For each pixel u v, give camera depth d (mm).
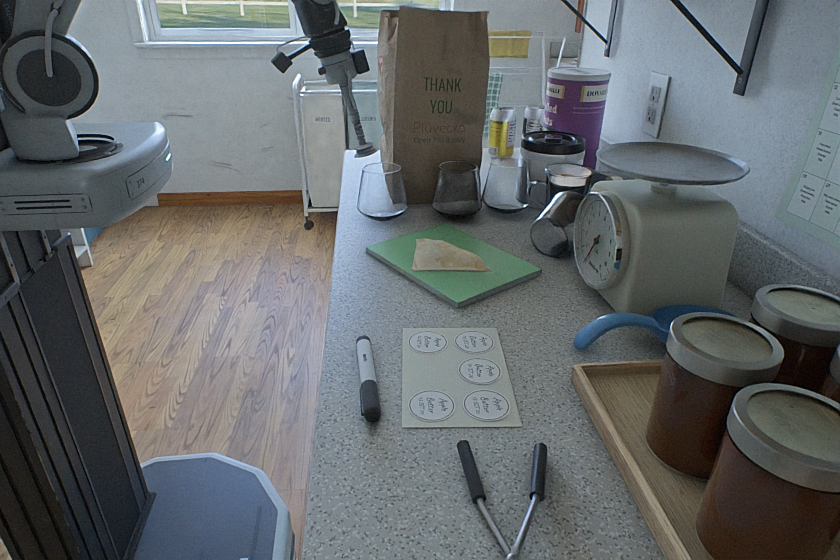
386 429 547
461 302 756
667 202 696
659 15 1044
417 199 1107
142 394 1982
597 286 748
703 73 915
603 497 476
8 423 815
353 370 631
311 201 3335
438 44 1003
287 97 3438
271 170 3638
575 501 472
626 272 709
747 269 787
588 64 1383
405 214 1065
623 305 722
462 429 548
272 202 3722
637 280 700
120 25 3177
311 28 854
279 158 3607
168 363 2146
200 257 2984
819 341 476
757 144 794
